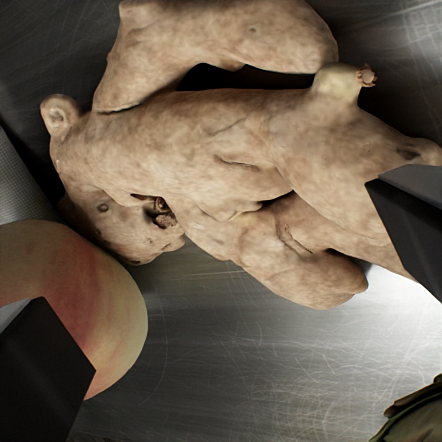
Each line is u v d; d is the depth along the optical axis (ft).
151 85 0.523
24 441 0.168
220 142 0.475
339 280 0.545
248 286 0.705
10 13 0.653
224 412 0.895
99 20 0.595
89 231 0.667
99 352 0.609
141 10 0.486
